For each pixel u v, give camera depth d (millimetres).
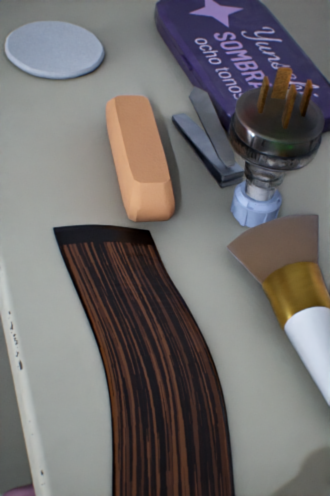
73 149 457
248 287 406
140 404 352
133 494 324
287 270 387
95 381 358
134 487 326
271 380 370
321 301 378
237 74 502
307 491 336
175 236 423
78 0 559
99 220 423
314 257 399
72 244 408
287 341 386
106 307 384
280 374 373
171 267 408
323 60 549
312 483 339
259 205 424
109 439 340
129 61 520
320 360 362
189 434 345
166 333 379
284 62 517
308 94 389
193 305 394
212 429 348
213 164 453
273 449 347
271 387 368
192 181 452
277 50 525
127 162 419
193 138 469
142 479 329
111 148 449
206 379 365
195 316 389
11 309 379
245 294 403
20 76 495
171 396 356
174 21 532
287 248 403
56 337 371
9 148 451
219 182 453
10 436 787
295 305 377
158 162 421
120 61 518
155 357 369
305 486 337
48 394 351
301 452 348
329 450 350
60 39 519
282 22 574
